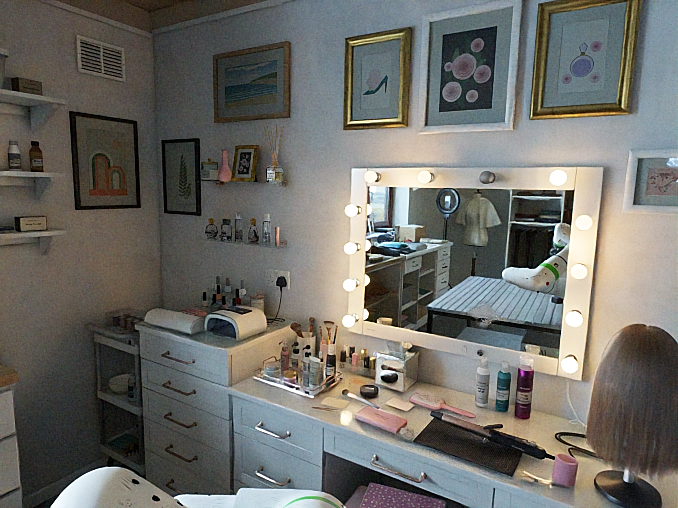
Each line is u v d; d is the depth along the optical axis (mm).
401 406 1588
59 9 2025
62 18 2039
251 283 2252
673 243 1337
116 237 2361
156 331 1947
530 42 1476
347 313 1971
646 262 1377
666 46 1294
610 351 1109
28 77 1946
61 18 2036
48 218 2068
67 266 2161
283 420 1606
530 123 1503
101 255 2300
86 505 271
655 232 1357
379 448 1406
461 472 1255
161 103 2453
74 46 2094
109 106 2263
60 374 2180
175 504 300
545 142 1486
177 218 2490
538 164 1505
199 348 1832
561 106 1435
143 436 2158
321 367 1778
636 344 1057
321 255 2009
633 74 1326
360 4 1776
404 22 1691
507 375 1548
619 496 1117
